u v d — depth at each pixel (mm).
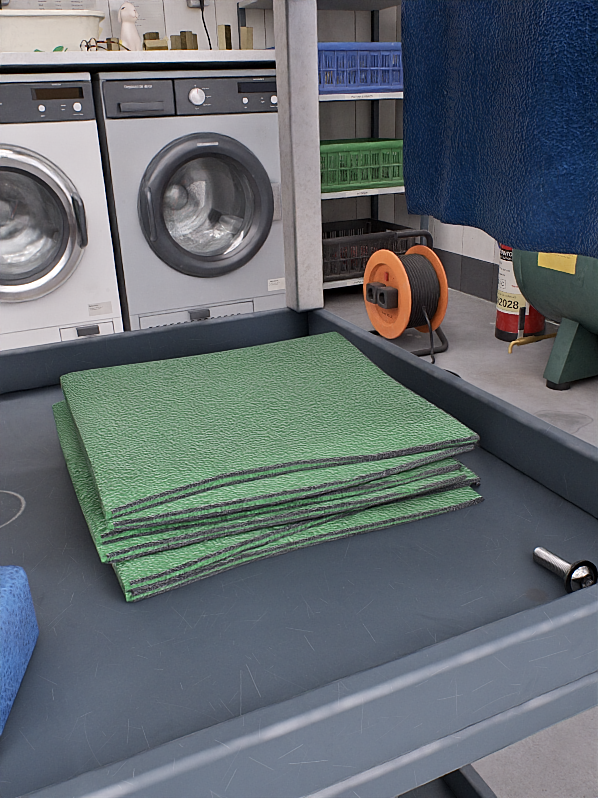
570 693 277
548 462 409
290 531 369
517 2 406
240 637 308
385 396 443
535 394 1905
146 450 379
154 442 388
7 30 2179
